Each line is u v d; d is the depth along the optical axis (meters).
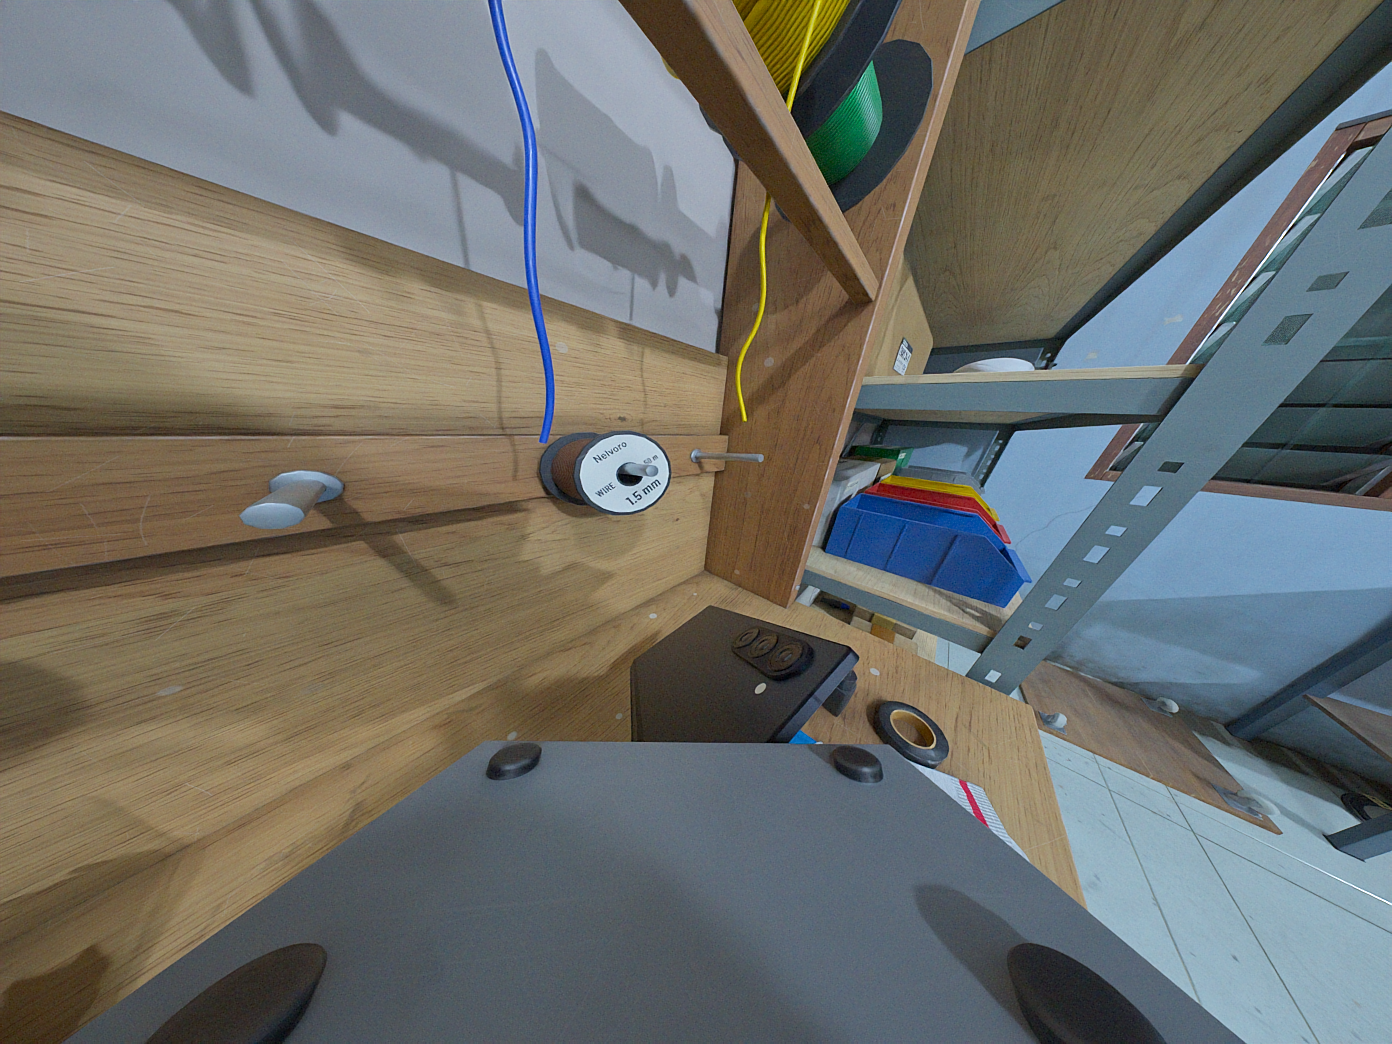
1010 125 0.325
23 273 0.106
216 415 0.143
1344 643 0.833
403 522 0.210
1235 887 0.635
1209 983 0.519
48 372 0.115
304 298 0.150
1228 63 0.262
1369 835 0.676
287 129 0.145
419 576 0.229
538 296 0.099
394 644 0.233
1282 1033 0.478
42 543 0.116
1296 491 0.828
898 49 0.207
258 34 0.133
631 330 0.286
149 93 0.122
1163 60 0.263
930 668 0.366
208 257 0.129
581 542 0.332
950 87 0.233
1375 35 0.238
